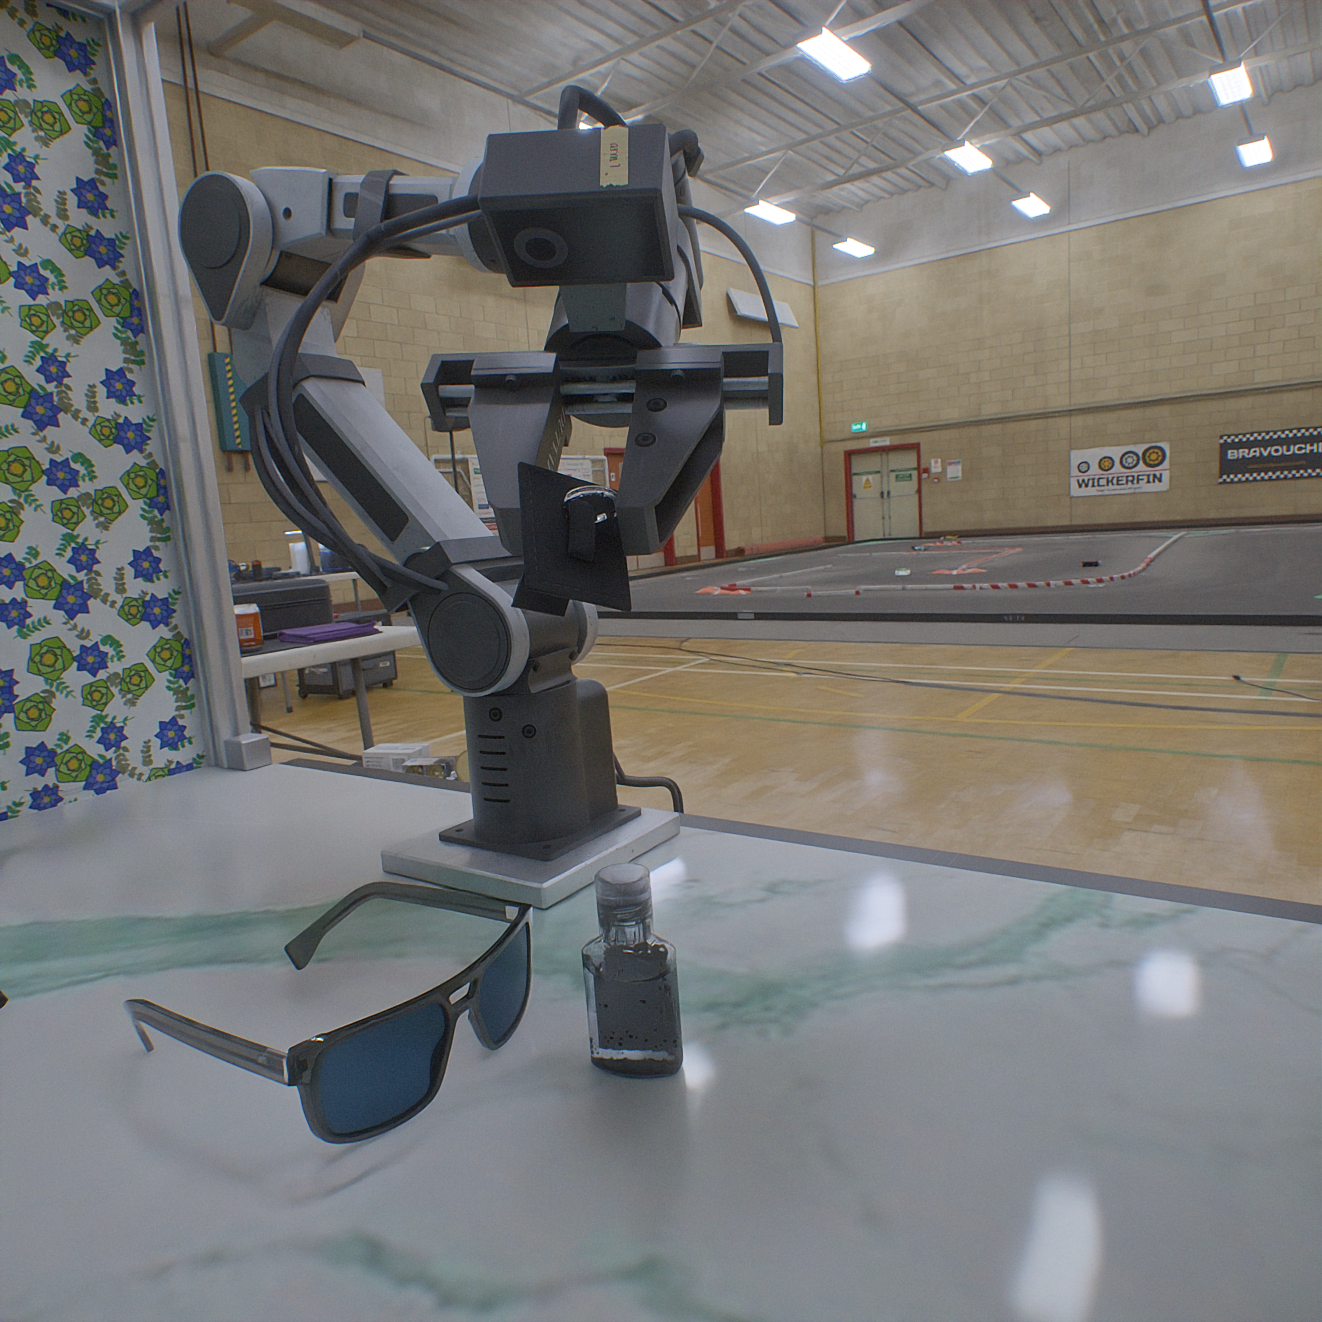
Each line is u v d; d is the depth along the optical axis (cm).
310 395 56.4
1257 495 1760.1
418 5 1182.6
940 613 746.0
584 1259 25.9
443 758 213.9
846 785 340.3
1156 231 1786.5
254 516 1109.3
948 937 43.1
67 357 76.4
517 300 1439.1
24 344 73.8
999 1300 23.7
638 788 355.0
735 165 1742.5
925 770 351.8
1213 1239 25.1
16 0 72.7
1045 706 439.7
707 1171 29.0
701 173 1785.7
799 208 2104.3
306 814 69.5
